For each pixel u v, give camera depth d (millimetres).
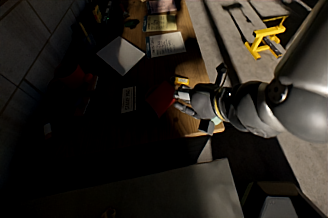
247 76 1611
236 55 1808
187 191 432
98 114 571
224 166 472
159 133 531
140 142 512
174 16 1004
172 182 444
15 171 483
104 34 874
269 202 808
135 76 687
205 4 2574
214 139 1205
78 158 521
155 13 1025
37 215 396
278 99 182
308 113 159
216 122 318
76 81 620
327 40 176
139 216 398
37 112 573
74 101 537
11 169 471
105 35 869
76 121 553
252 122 223
